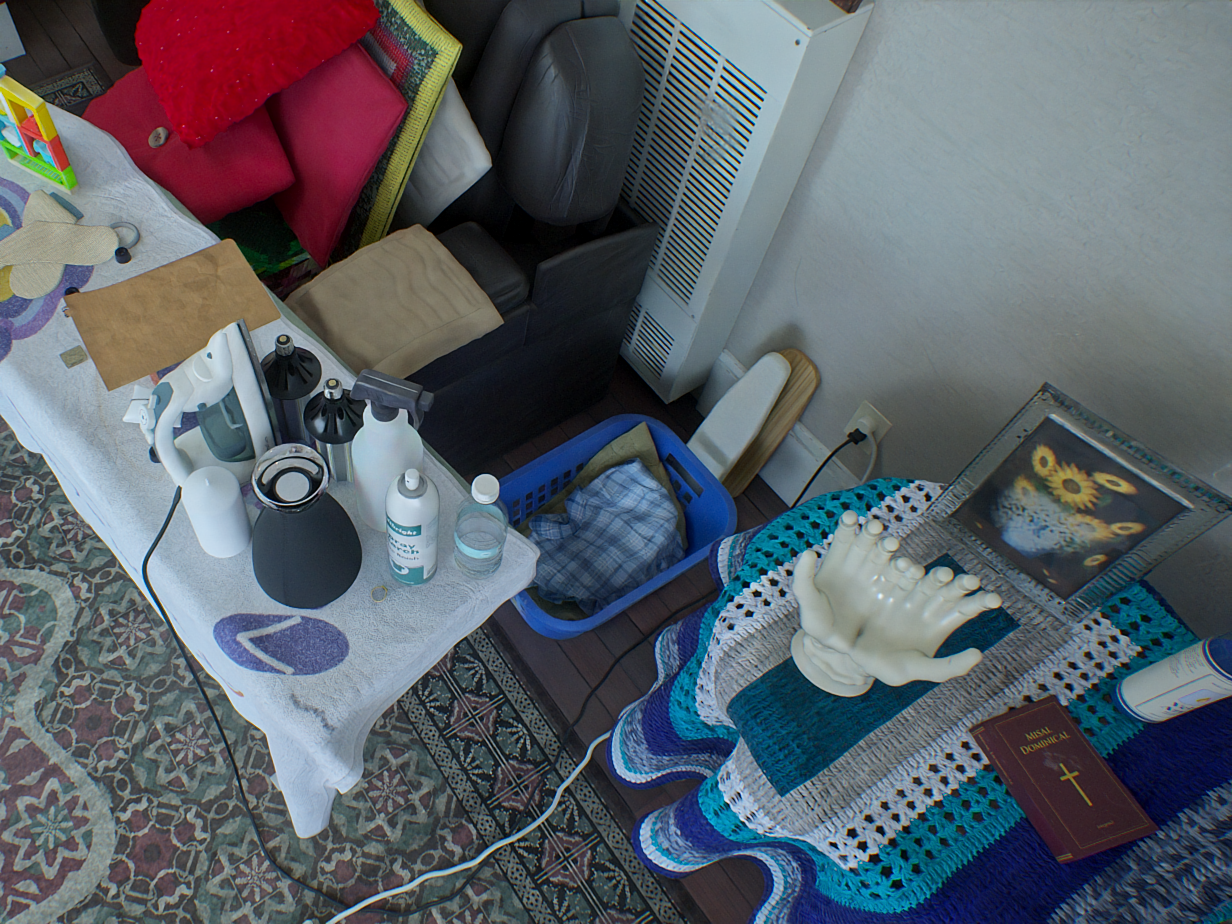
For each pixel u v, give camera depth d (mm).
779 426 2185
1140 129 1336
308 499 1124
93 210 1674
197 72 1715
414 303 1723
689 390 2419
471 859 1968
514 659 2177
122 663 2182
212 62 1711
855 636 1296
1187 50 1257
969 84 1507
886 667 1262
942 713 1367
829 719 1364
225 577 1324
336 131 1754
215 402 1257
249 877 1957
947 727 1358
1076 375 1578
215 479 1248
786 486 2340
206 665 1589
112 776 2059
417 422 1153
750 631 1419
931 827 1299
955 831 1290
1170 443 1501
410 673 1300
